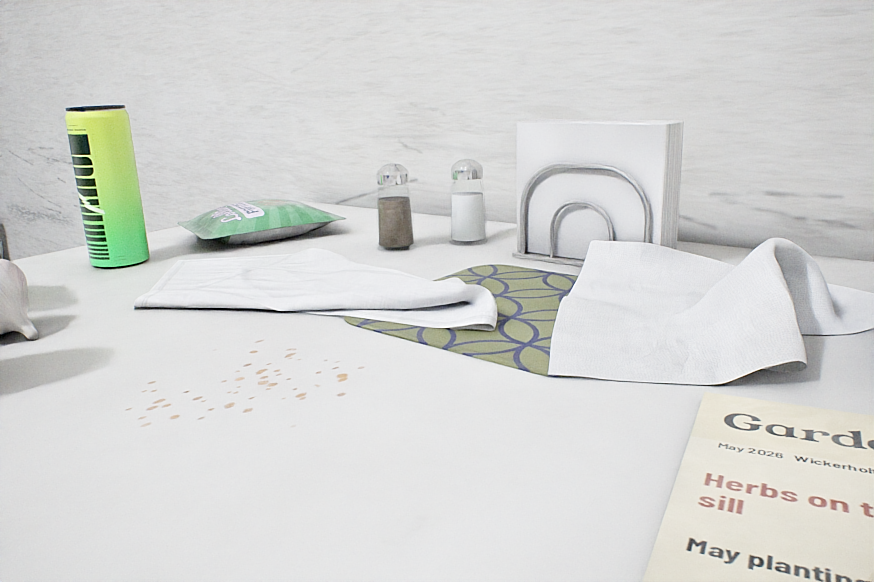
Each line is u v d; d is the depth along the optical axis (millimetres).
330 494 324
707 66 726
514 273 659
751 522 285
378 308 564
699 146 750
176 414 409
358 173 1050
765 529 281
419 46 931
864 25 639
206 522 307
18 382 462
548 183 689
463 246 776
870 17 635
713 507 296
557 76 826
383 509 312
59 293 658
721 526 284
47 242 1711
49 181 1630
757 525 283
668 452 348
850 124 664
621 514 302
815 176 691
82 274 721
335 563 278
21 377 470
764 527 282
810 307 500
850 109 661
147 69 1301
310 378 450
